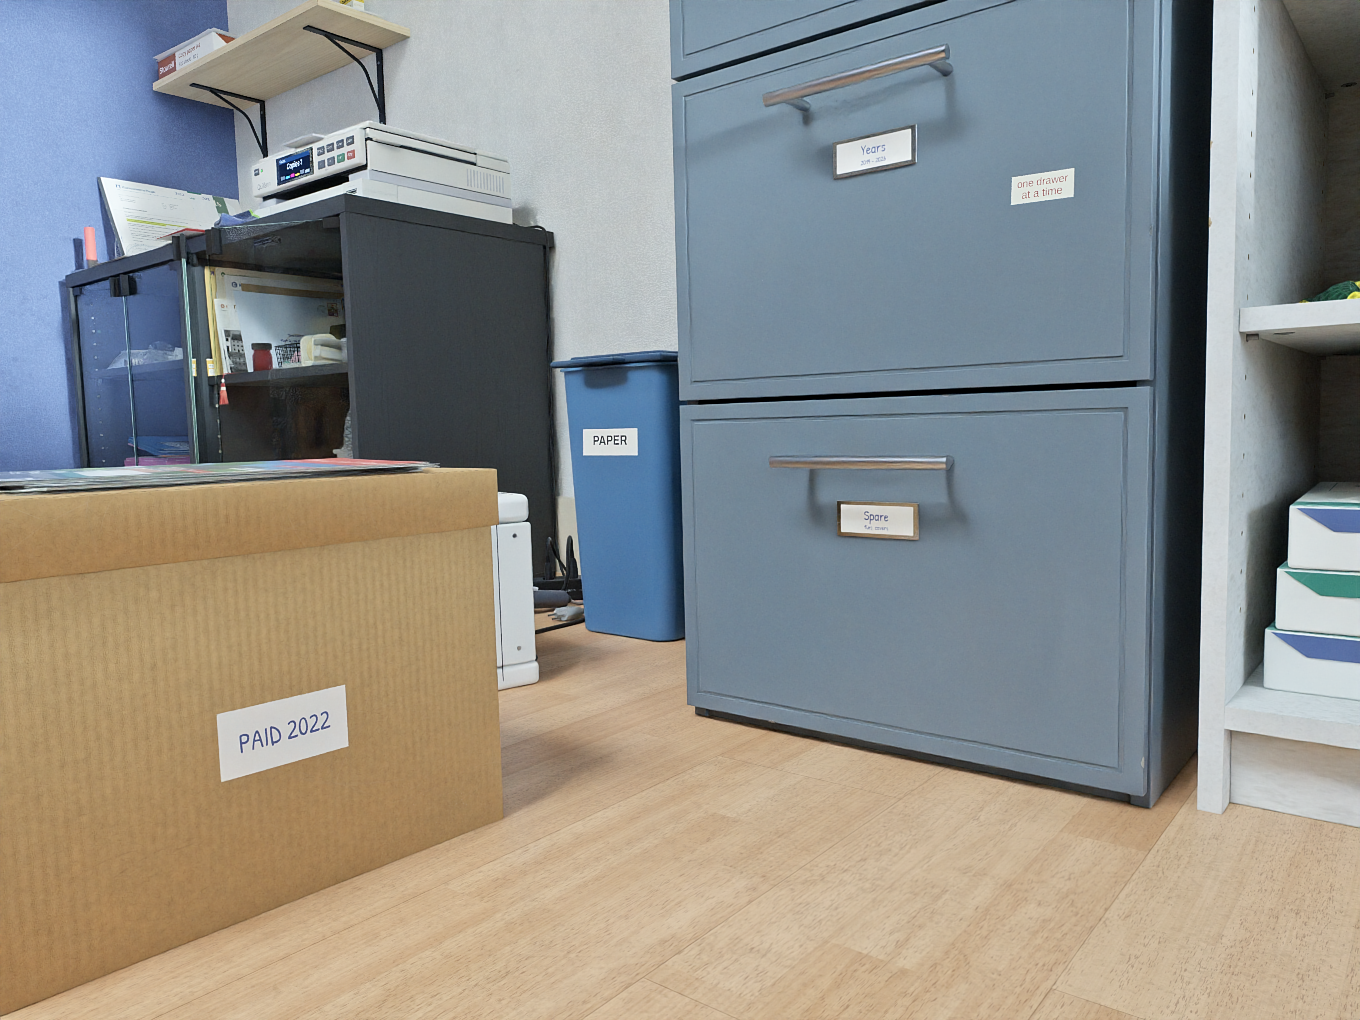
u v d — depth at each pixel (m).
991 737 0.860
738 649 1.025
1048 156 0.789
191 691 0.621
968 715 0.872
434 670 0.755
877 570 0.916
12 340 2.366
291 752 0.671
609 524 1.483
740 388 0.996
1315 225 1.104
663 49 1.807
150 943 0.608
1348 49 0.995
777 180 0.948
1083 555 0.798
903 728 0.914
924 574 0.887
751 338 0.982
